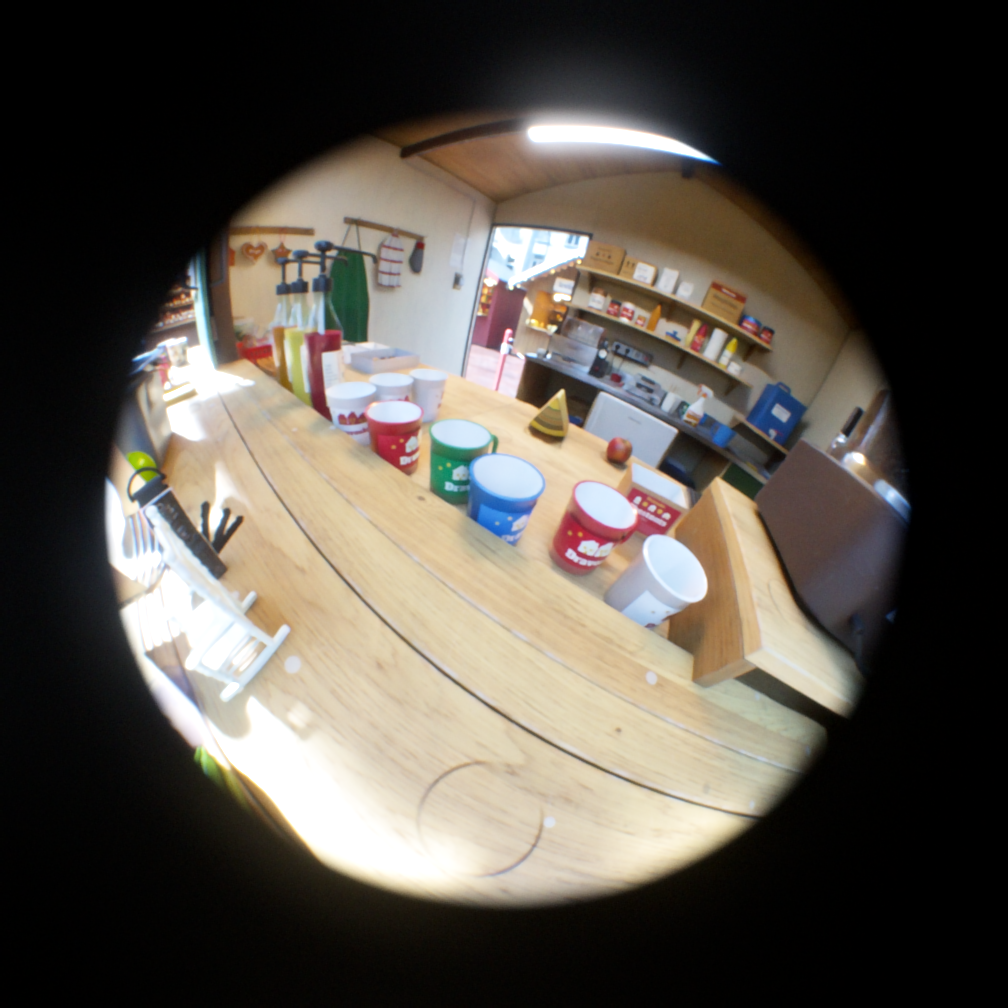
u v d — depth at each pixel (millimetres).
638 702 154
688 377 1582
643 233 1162
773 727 132
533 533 338
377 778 90
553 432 574
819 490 168
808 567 153
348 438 315
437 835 73
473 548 234
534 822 87
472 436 344
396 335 1693
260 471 230
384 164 677
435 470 308
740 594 177
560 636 188
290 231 641
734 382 1338
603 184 1036
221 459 220
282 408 339
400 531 226
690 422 1333
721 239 906
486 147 755
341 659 134
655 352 1624
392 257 1181
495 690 148
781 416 1144
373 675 134
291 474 239
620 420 1503
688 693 162
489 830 80
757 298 1000
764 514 258
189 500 165
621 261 1249
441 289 1734
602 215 1207
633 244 1248
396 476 281
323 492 234
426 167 847
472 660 160
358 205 799
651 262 1268
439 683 143
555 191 1214
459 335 2258
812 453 192
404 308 1590
